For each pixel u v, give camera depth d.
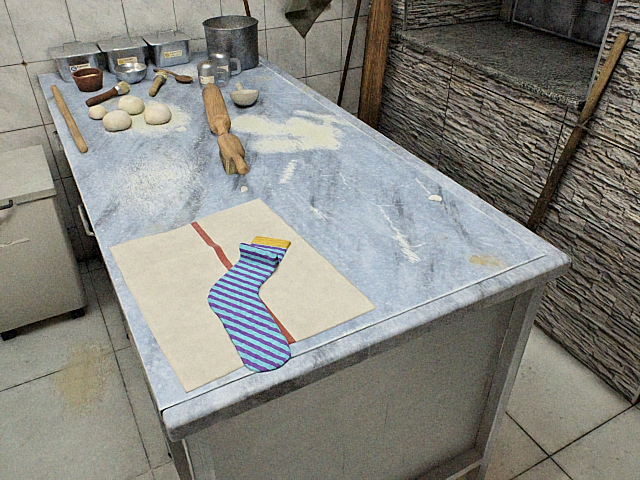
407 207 1.358
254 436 1.069
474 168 2.404
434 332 1.192
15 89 2.191
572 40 2.416
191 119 1.820
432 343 1.212
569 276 2.099
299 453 1.182
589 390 2.056
